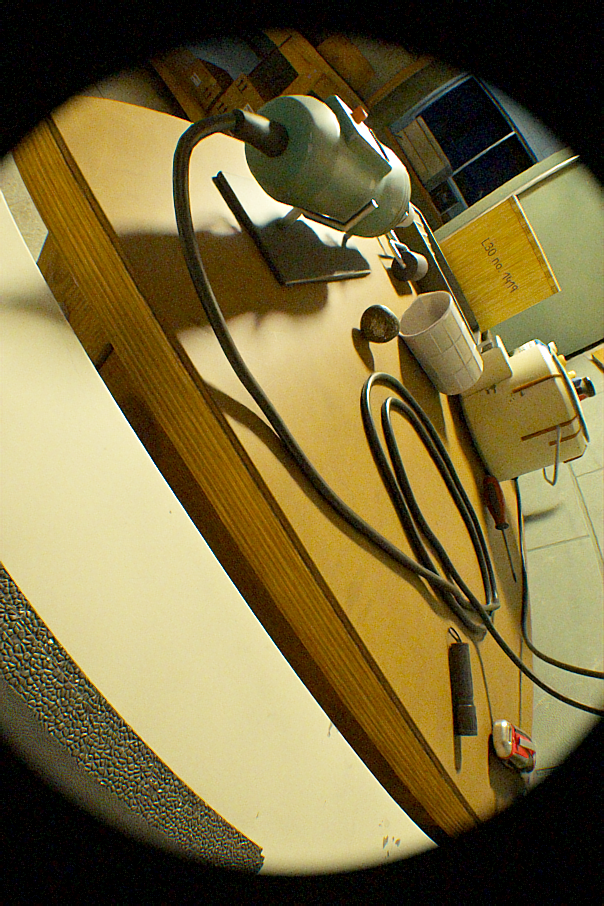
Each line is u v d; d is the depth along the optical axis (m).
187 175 0.126
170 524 0.123
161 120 0.203
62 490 0.100
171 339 0.155
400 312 0.470
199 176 0.213
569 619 0.471
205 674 0.113
